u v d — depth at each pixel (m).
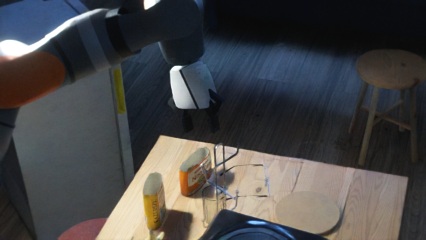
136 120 3.737
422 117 3.676
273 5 4.382
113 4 4.803
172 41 1.678
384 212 2.063
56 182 2.892
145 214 2.004
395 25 4.213
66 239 2.427
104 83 2.779
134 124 3.709
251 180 2.193
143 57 4.242
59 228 3.019
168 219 2.069
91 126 2.847
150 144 3.570
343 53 4.203
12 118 1.745
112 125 2.900
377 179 2.178
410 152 3.453
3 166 3.096
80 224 2.483
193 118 3.734
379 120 3.336
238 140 3.573
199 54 1.713
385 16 4.201
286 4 4.351
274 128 3.642
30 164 2.783
